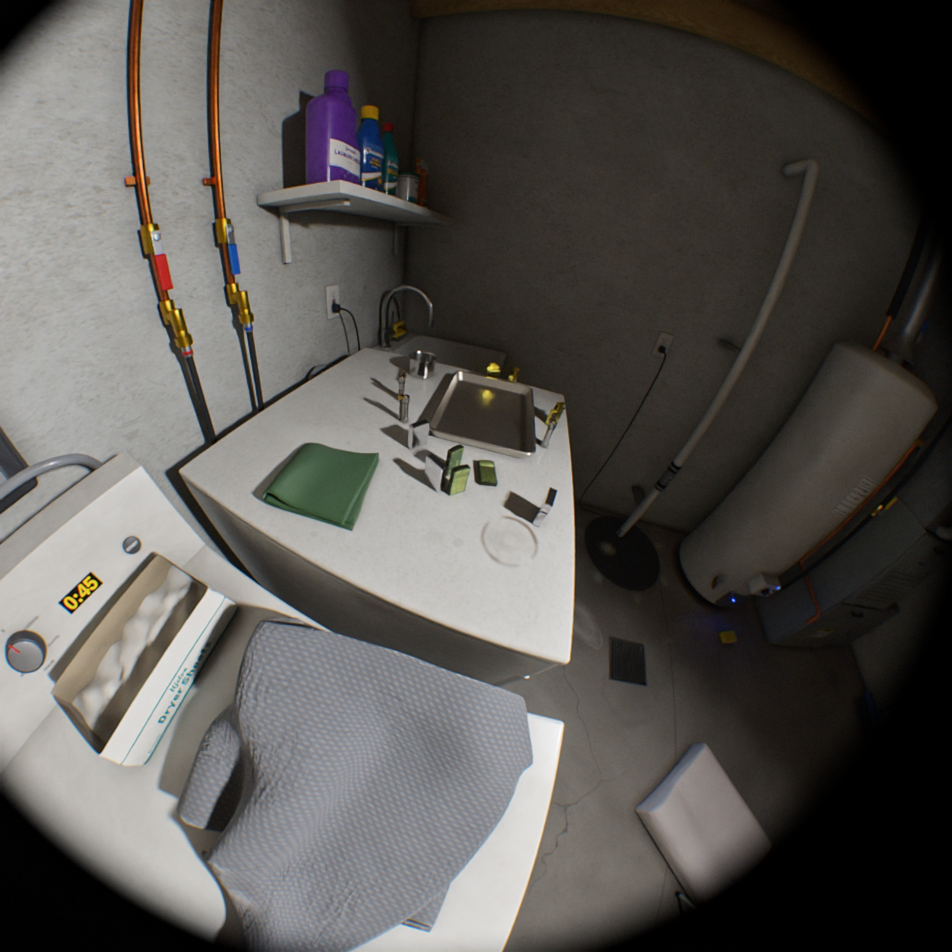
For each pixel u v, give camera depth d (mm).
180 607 263
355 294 1024
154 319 409
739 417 992
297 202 538
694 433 1004
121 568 254
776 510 722
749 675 664
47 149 134
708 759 417
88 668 157
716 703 623
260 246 578
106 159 217
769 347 785
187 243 415
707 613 984
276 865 76
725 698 625
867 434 378
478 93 770
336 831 119
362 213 811
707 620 953
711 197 645
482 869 98
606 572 1245
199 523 621
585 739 651
